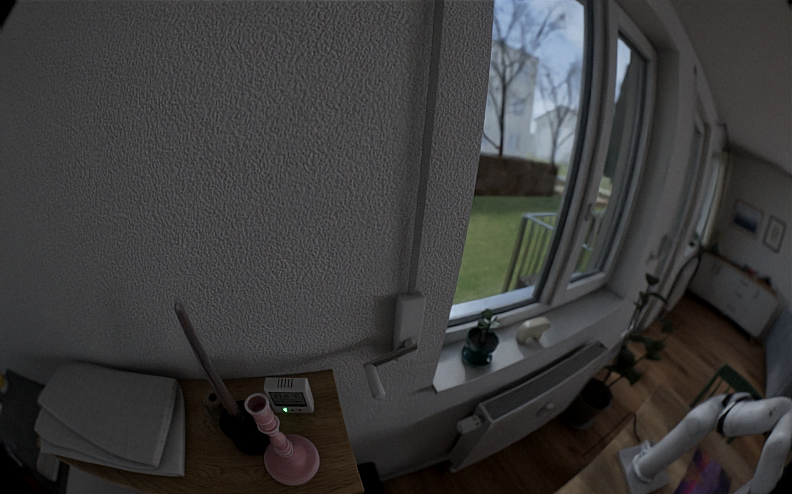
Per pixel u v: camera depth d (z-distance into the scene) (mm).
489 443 866
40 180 147
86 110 170
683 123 763
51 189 168
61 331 228
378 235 428
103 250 254
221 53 239
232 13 220
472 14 324
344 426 392
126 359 325
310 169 349
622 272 1104
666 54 648
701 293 2251
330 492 273
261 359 444
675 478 283
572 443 1081
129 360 329
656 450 353
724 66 540
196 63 231
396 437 771
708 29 404
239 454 294
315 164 348
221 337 395
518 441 1161
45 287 192
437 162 412
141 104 216
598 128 707
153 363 355
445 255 495
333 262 419
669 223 1067
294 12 250
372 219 413
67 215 200
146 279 304
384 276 465
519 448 1116
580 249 889
